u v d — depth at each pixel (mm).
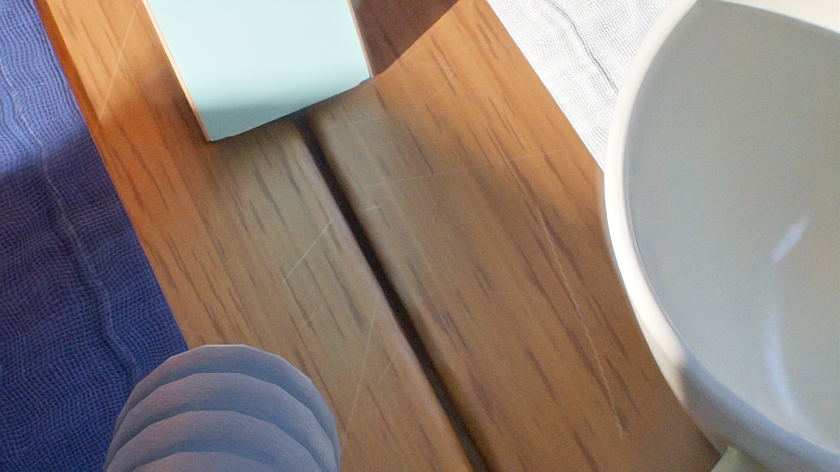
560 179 363
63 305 364
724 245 332
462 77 375
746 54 318
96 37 391
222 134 374
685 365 272
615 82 369
